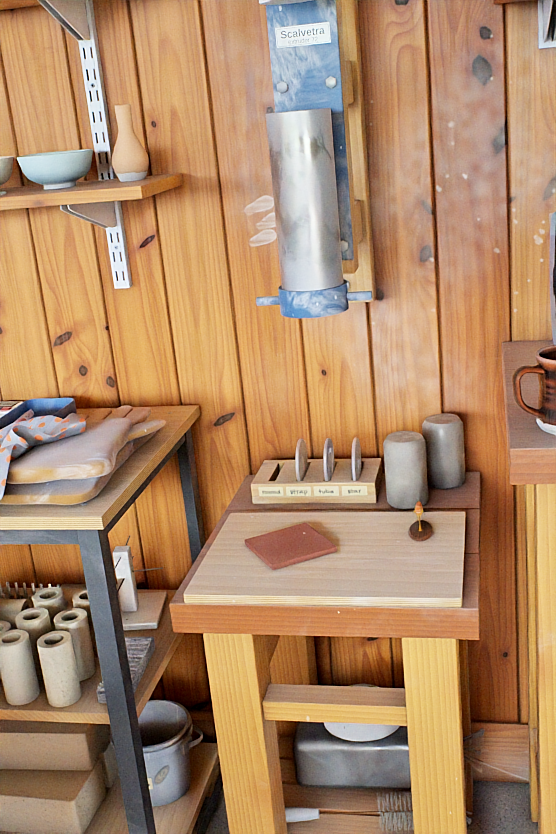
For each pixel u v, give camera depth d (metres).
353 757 1.563
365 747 1.556
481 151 1.470
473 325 1.557
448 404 1.607
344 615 1.236
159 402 1.710
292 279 1.227
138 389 1.710
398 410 1.628
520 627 1.712
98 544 1.280
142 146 1.487
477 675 1.759
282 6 1.233
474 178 1.485
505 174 1.474
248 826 1.414
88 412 1.697
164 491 1.765
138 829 1.424
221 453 1.718
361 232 1.486
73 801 1.612
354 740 1.555
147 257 1.628
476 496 1.519
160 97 1.539
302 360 1.634
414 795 1.339
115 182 1.486
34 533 1.298
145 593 1.723
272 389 1.660
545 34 1.345
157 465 1.513
